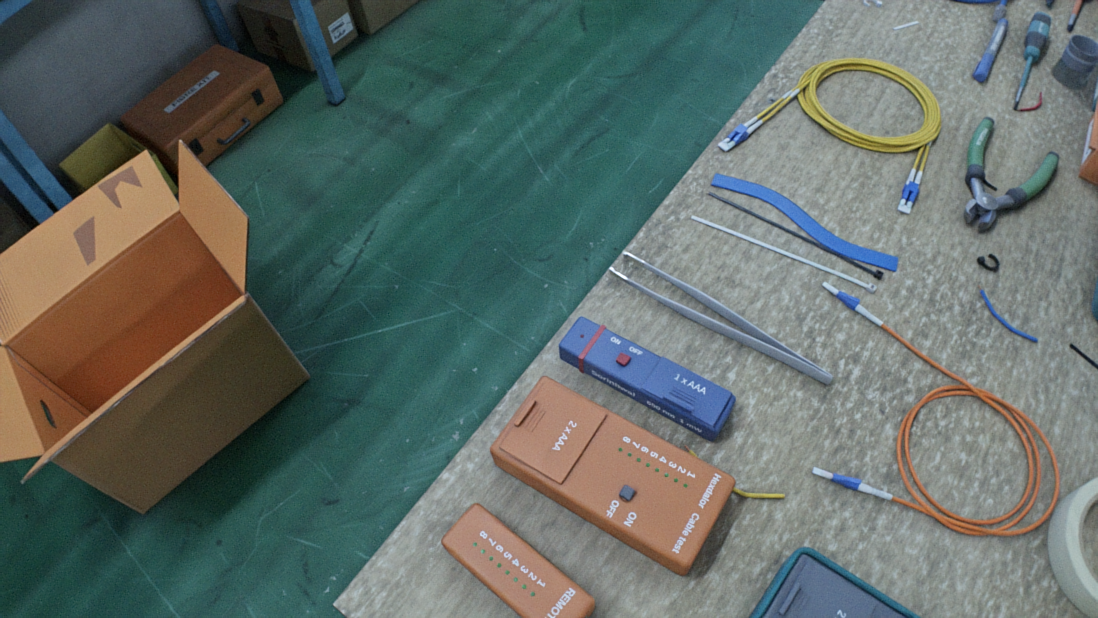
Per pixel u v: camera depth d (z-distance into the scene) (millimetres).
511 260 1584
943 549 406
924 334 495
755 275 539
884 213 563
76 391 1372
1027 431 440
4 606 1200
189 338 1089
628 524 410
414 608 420
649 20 2072
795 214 568
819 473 441
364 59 2091
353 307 1550
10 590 1220
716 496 414
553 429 447
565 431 445
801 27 2002
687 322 521
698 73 1906
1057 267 516
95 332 1332
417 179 1761
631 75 1923
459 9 2201
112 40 1852
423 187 1742
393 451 1344
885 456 446
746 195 587
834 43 700
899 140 598
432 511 456
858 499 432
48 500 1334
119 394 1032
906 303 512
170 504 1313
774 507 436
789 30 1996
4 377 1114
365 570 436
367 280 1590
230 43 2158
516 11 2161
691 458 430
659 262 555
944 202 565
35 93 1723
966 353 482
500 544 412
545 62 1990
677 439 469
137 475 1228
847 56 686
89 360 1357
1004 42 689
